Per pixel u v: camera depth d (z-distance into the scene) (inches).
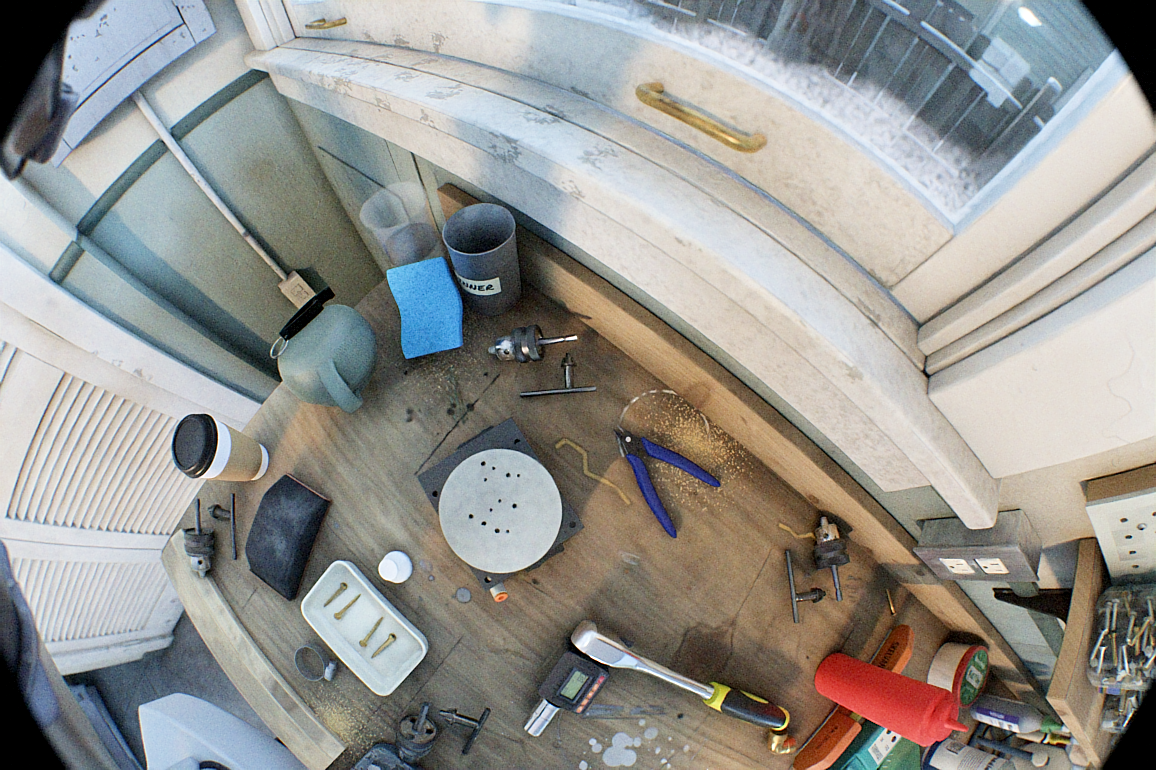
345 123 16.32
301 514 11.02
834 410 9.52
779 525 13.77
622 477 13.99
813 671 11.57
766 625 12.29
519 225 14.36
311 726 8.67
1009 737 8.00
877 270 7.27
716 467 14.43
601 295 13.47
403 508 12.78
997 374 4.62
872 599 12.77
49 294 7.35
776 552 13.38
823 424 10.33
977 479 5.96
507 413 14.44
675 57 6.39
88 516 15.17
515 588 12.23
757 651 11.90
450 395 14.47
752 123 6.72
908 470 8.61
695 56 6.14
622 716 10.76
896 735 9.16
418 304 13.52
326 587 11.12
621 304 13.39
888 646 11.42
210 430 9.05
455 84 9.08
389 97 9.09
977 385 5.17
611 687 11.17
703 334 12.44
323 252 33.55
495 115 8.38
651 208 7.42
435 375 14.68
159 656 27.57
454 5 7.68
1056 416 3.71
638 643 11.85
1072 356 2.94
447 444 13.80
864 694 8.51
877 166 5.45
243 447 10.78
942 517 9.26
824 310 6.95
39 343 7.67
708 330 11.10
